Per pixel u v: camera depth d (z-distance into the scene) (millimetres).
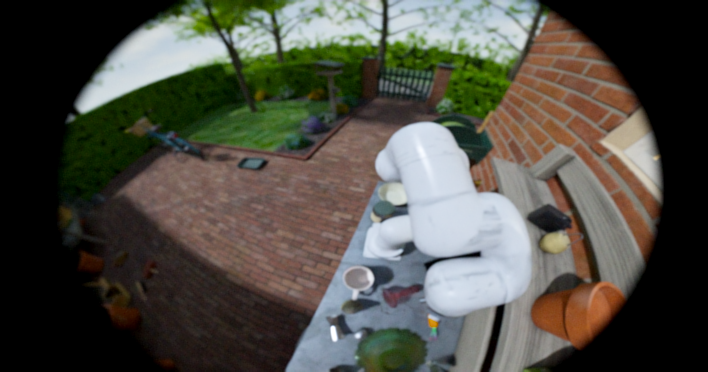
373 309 424
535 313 153
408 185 176
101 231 1215
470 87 2715
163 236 1316
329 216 1577
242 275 1149
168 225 1418
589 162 237
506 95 662
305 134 2552
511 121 622
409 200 180
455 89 2943
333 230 1478
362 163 2089
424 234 154
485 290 118
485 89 2645
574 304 101
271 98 4237
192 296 950
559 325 102
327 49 9403
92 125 1333
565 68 264
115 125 1777
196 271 1116
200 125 3270
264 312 954
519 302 181
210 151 2411
